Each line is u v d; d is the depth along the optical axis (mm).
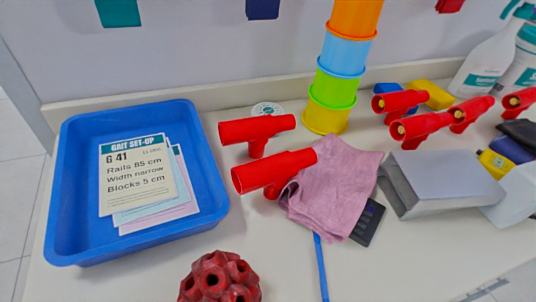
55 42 417
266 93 611
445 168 445
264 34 534
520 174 407
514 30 619
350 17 414
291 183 439
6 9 370
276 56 579
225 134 435
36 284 330
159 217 403
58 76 453
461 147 594
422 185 415
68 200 380
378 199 473
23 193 1301
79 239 369
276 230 413
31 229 1184
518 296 1189
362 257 396
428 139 601
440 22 675
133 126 520
